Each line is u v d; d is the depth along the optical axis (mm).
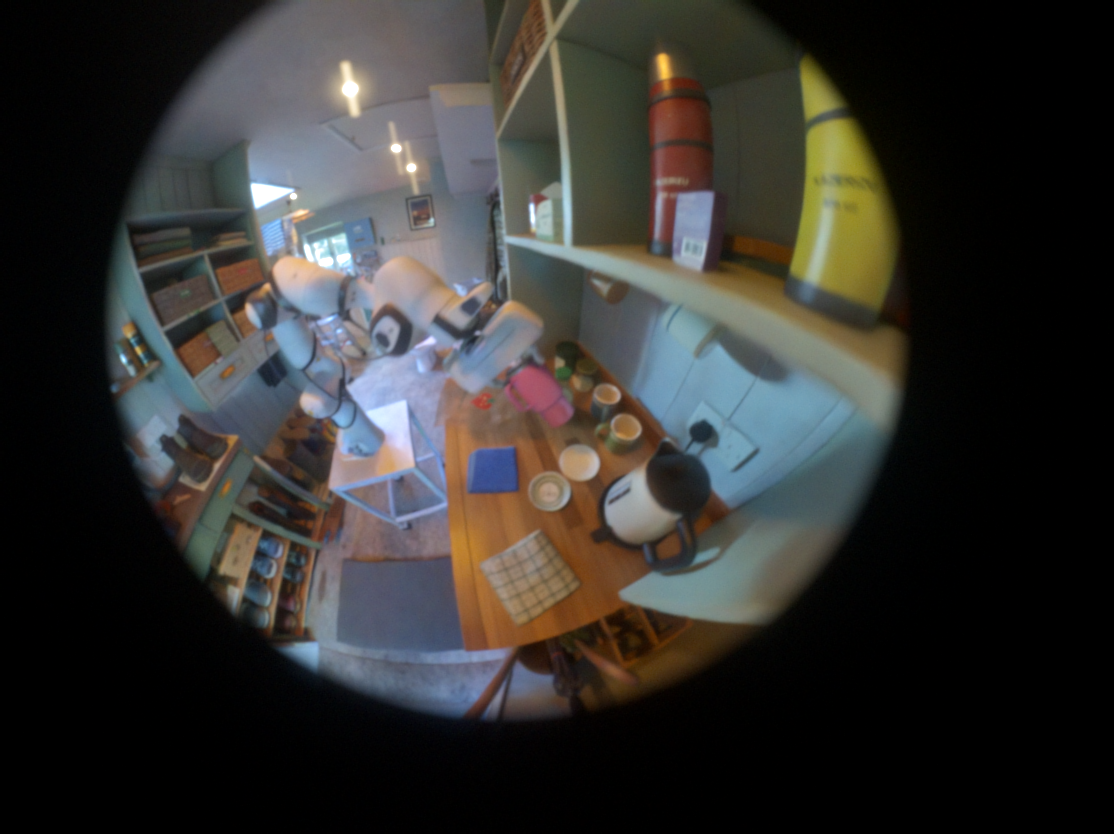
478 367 353
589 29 95
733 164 163
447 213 2193
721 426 249
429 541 742
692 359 331
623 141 197
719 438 250
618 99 167
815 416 91
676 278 114
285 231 1724
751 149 125
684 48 59
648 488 208
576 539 276
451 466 459
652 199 170
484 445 518
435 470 1174
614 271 179
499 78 334
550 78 201
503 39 242
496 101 399
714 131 164
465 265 2529
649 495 202
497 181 1610
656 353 434
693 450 315
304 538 483
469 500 376
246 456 423
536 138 459
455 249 2409
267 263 768
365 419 619
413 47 394
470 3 229
